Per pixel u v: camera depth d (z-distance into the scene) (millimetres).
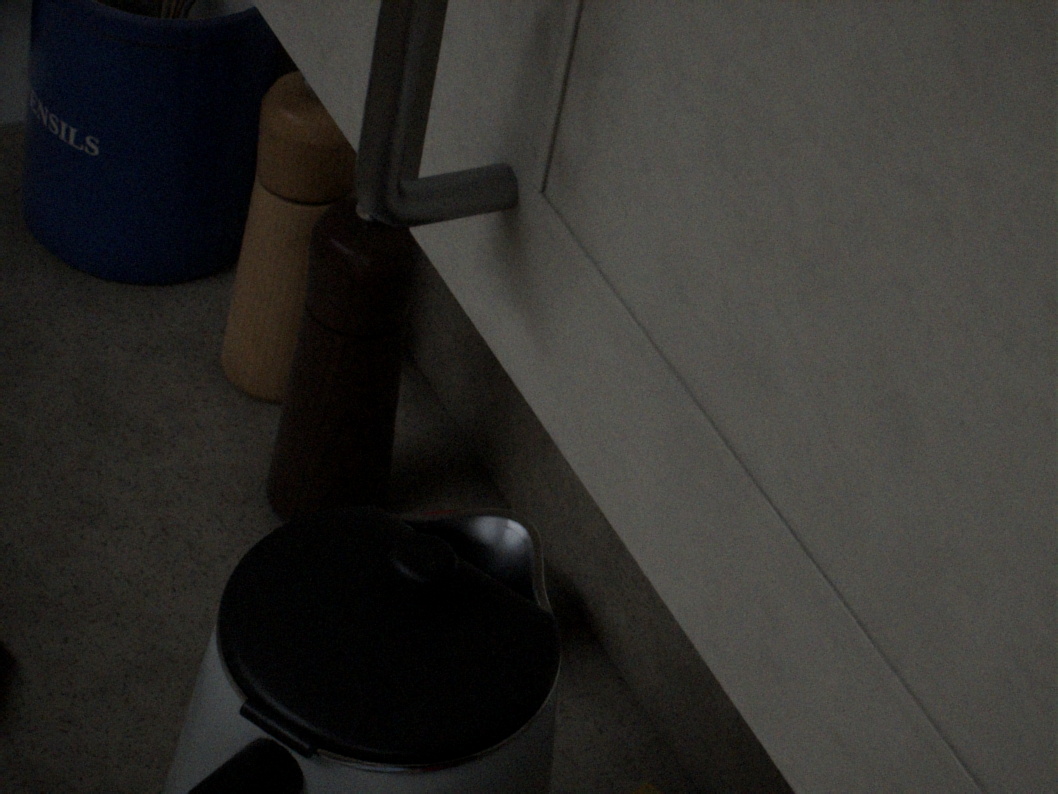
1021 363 488
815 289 539
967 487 508
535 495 1369
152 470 1372
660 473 604
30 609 1294
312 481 1337
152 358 1428
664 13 567
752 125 547
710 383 579
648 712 1312
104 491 1356
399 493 1392
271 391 1413
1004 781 516
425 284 1430
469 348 1401
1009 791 515
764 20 536
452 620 1029
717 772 1266
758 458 568
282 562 1037
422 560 1021
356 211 1265
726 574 588
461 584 1045
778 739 583
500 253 649
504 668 1019
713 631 597
